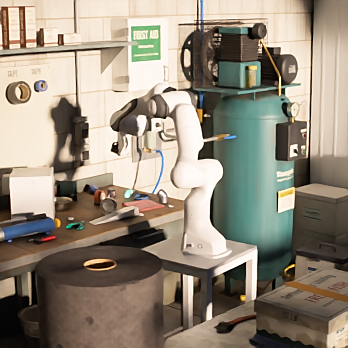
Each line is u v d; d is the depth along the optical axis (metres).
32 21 3.821
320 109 5.943
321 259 5.303
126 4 4.476
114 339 1.833
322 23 5.809
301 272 5.413
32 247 3.402
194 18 4.916
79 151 4.301
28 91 3.949
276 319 2.363
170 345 2.421
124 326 1.834
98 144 4.469
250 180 4.743
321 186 5.884
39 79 4.080
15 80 3.969
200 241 3.344
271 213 4.798
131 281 1.835
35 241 3.465
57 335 1.858
